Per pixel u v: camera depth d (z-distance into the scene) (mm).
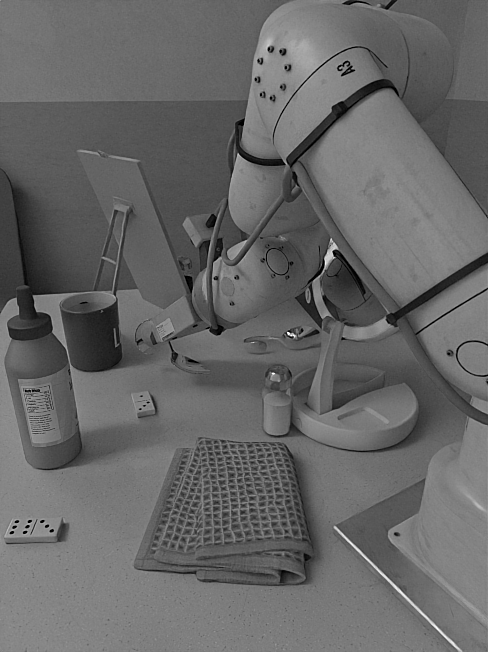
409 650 394
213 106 1328
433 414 672
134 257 934
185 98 1310
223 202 575
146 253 885
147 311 973
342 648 395
